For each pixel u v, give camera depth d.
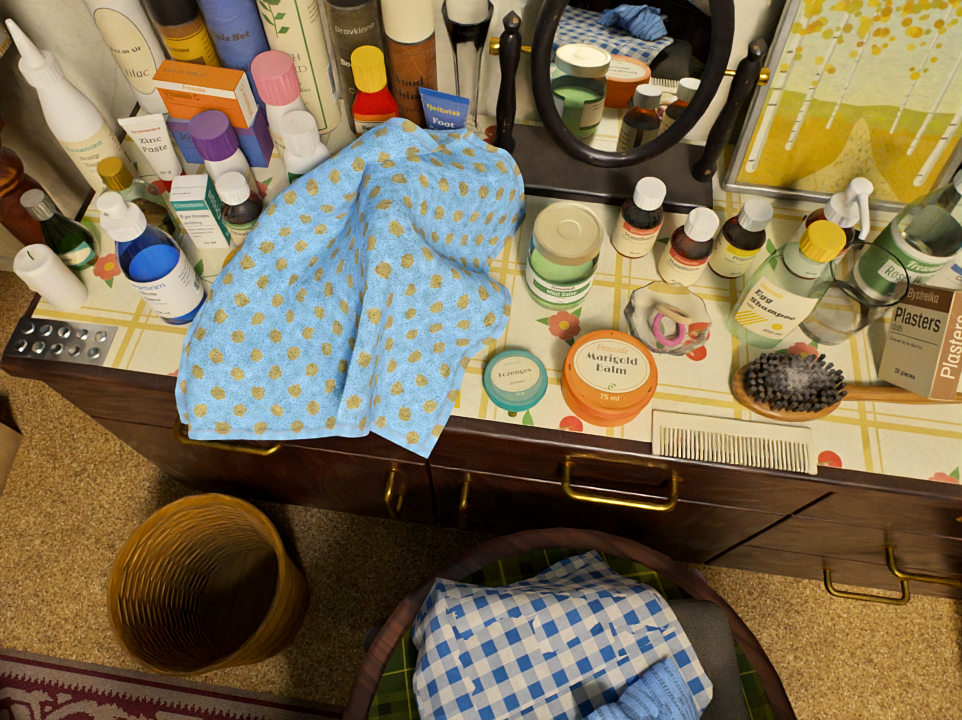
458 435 0.622
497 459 0.702
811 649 1.050
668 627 0.549
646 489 0.722
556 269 0.647
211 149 0.643
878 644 1.054
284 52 0.645
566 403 0.623
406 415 0.612
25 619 1.051
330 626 1.055
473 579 0.645
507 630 0.551
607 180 0.729
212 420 0.615
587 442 0.611
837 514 0.707
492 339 0.614
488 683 0.534
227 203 0.636
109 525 1.121
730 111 0.647
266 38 0.707
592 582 0.603
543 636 0.548
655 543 0.933
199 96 0.667
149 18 0.766
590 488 0.749
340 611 1.066
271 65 0.636
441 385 0.616
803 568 0.945
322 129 0.767
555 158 0.742
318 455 0.783
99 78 0.860
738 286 0.690
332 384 0.613
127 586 0.865
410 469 0.780
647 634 0.547
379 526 1.129
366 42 0.661
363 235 0.543
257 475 0.909
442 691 0.536
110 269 0.688
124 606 0.848
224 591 1.071
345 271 0.572
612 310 0.674
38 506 1.134
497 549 0.672
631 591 0.575
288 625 0.954
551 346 0.654
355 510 1.015
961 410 0.630
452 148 0.631
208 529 0.977
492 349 0.652
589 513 0.841
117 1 0.661
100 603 1.064
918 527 0.709
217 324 0.598
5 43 0.665
